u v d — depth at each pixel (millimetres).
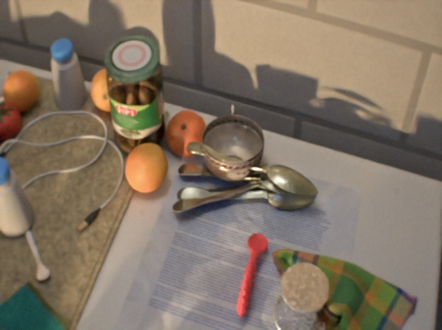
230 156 947
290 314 738
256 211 887
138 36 866
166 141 933
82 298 789
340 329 744
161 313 785
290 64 995
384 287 802
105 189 900
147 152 863
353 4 875
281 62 999
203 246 849
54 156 937
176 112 1004
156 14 1015
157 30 1039
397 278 822
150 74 828
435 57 885
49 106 1003
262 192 885
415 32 869
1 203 793
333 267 817
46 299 786
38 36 1145
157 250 843
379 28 888
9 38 1179
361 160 951
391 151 1050
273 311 788
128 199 890
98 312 782
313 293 731
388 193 912
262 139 908
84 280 806
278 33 960
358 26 900
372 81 961
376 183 924
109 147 950
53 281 803
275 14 937
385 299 797
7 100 955
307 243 856
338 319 772
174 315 784
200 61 1059
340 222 878
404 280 820
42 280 803
